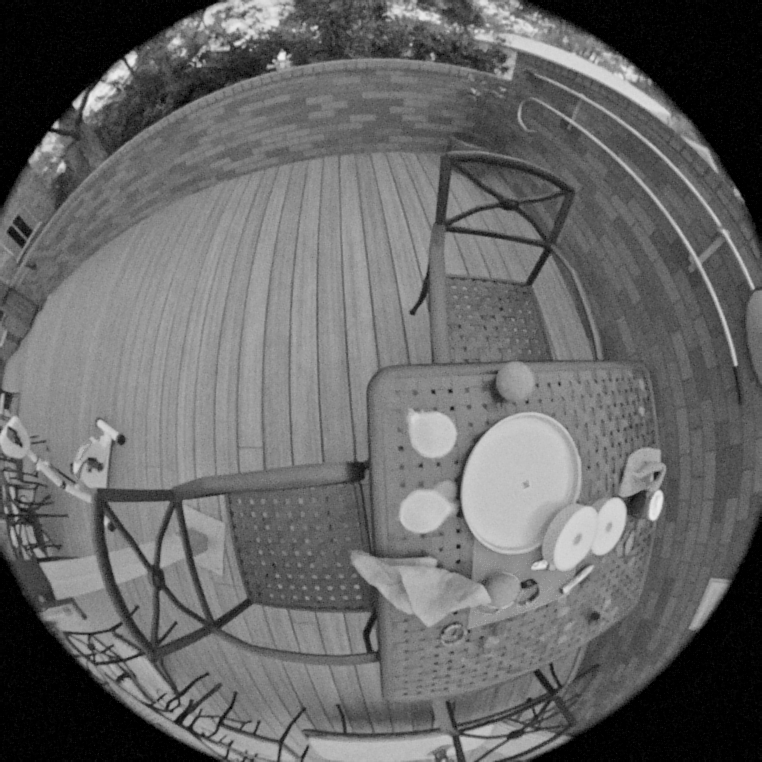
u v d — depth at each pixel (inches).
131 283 60.09
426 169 69.66
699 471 16.40
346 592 25.20
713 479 12.21
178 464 45.02
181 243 62.98
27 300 53.36
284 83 38.30
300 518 27.92
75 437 45.31
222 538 40.63
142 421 47.43
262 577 25.44
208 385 49.72
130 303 57.55
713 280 11.41
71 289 65.63
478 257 57.82
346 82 42.15
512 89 36.62
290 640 34.35
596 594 13.43
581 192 38.11
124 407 48.35
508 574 14.20
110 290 60.48
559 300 54.90
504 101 44.24
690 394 20.96
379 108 53.88
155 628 9.47
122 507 40.94
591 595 13.53
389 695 11.45
